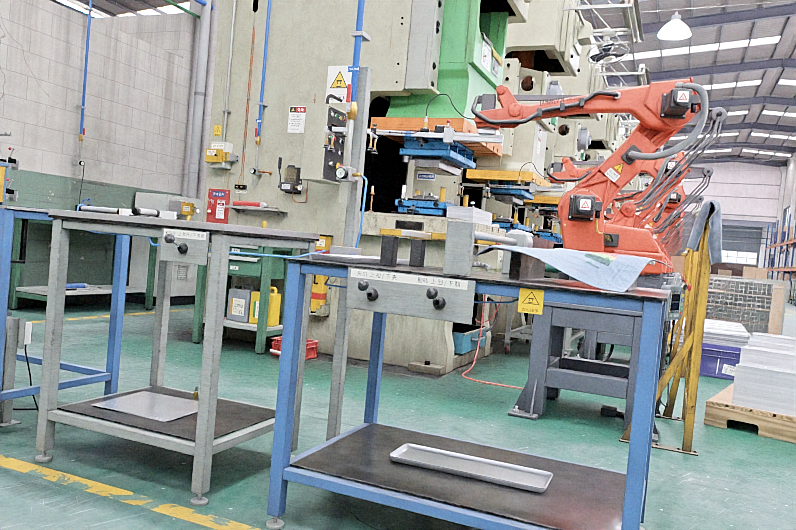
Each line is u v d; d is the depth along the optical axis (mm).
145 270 6967
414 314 1766
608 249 3620
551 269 5422
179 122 7562
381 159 5925
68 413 2297
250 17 5252
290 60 5113
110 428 2199
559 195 9264
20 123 5786
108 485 2154
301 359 2534
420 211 4991
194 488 2063
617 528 1710
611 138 11403
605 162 3716
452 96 4851
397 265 2182
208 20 7471
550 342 3613
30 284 6021
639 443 1567
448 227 1747
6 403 2672
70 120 6243
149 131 7158
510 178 6933
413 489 1853
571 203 3595
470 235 1724
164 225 2101
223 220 5320
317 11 5026
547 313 3573
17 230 5743
